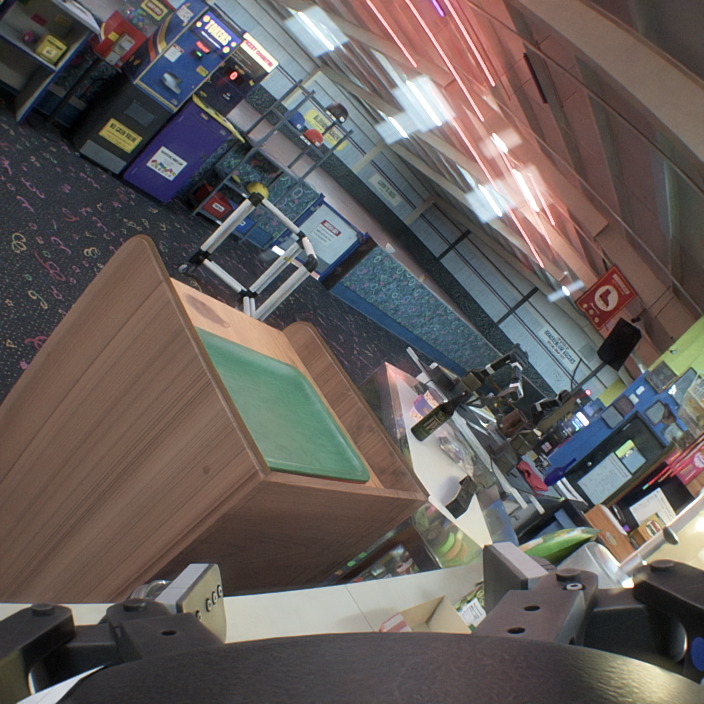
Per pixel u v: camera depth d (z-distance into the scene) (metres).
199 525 0.800
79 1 3.714
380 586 0.951
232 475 0.794
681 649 0.096
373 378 2.473
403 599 0.976
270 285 5.956
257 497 0.800
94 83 4.267
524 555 0.133
